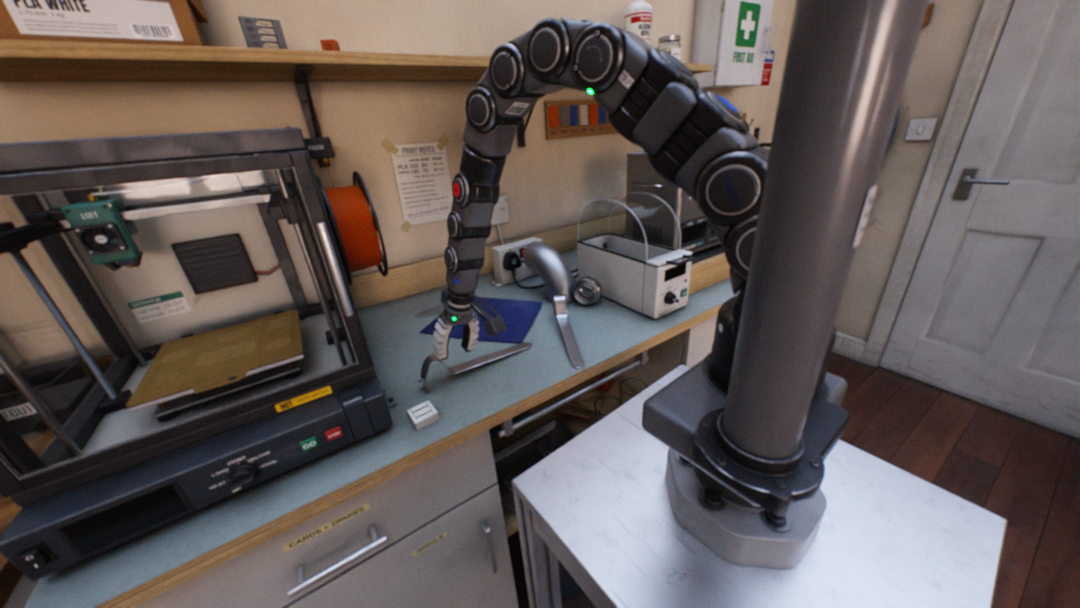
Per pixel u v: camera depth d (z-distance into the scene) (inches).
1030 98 54.76
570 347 29.70
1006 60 55.38
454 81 38.91
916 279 70.65
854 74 6.67
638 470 19.77
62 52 19.70
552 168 48.76
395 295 41.67
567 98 46.80
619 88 12.98
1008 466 56.50
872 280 76.35
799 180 7.72
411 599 26.08
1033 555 45.43
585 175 52.07
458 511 25.95
